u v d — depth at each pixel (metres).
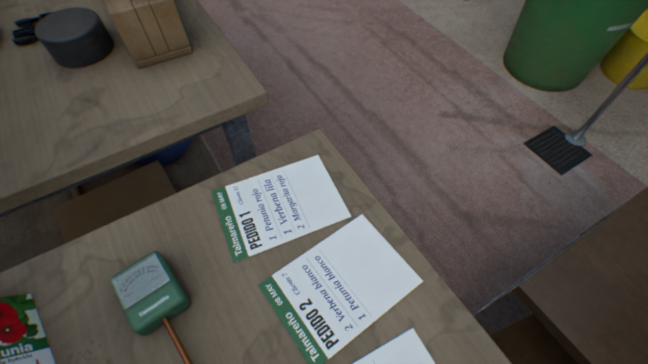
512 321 0.829
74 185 0.469
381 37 1.961
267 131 1.575
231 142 0.569
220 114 0.475
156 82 0.499
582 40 1.467
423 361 0.348
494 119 1.621
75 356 0.350
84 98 0.480
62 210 1.037
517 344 0.944
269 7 2.120
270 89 1.725
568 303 0.729
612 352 0.679
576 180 1.436
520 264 1.238
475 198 1.386
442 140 1.550
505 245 1.277
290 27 2.009
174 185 1.176
